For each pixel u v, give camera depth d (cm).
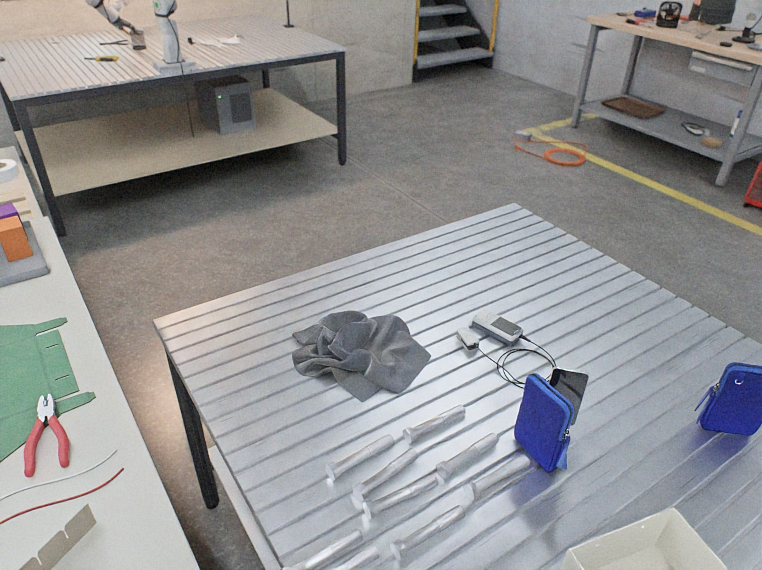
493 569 96.4
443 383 131.5
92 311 271.2
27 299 146.9
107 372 126.5
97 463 107.1
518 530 102.3
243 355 138.0
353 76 534.5
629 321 152.9
